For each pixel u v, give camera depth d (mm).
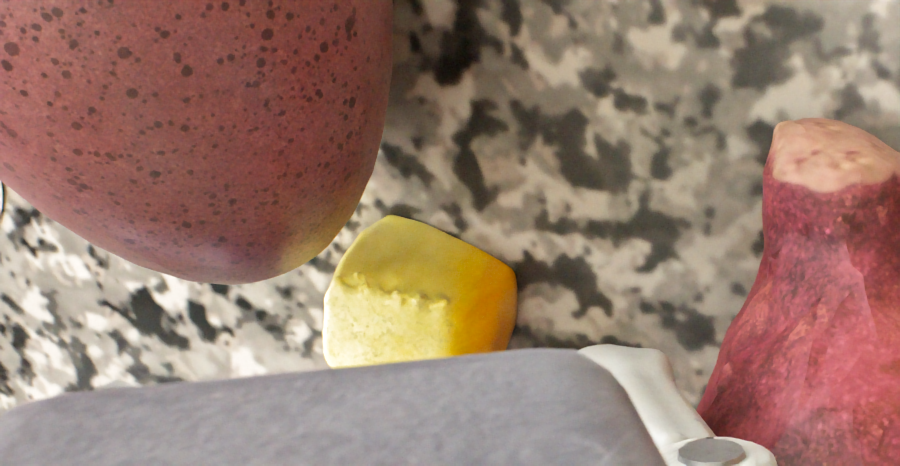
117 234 150
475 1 174
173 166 141
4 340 244
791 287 153
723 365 156
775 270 157
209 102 137
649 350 147
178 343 229
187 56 133
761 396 147
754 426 146
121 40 129
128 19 129
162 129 137
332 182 156
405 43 181
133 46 130
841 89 164
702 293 188
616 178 182
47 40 128
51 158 139
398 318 181
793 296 153
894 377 142
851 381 142
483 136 185
